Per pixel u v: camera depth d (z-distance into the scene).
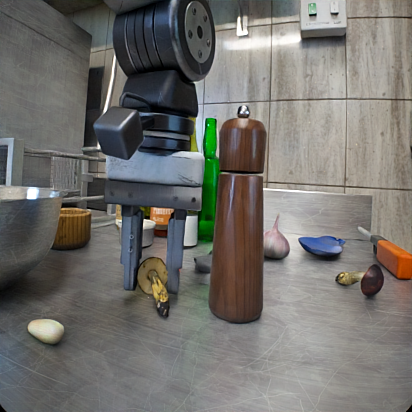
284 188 0.677
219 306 0.225
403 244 0.574
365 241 0.577
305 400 0.134
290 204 0.644
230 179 0.229
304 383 0.148
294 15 0.681
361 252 0.476
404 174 0.579
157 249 0.437
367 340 0.191
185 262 0.378
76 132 0.762
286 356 0.176
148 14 0.211
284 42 0.689
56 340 0.165
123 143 0.160
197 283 0.304
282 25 0.691
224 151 0.235
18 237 0.208
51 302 0.226
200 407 0.129
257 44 0.714
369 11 0.613
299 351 0.182
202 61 0.240
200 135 0.764
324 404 0.130
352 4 0.628
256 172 0.230
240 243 0.222
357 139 0.620
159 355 0.172
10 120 0.558
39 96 0.631
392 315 0.229
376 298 0.271
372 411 0.118
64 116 0.715
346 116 0.632
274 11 0.700
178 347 0.182
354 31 0.626
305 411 0.126
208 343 0.190
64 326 0.192
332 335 0.202
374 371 0.153
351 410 0.123
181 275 0.326
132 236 0.245
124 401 0.128
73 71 0.735
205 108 0.761
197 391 0.141
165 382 0.146
